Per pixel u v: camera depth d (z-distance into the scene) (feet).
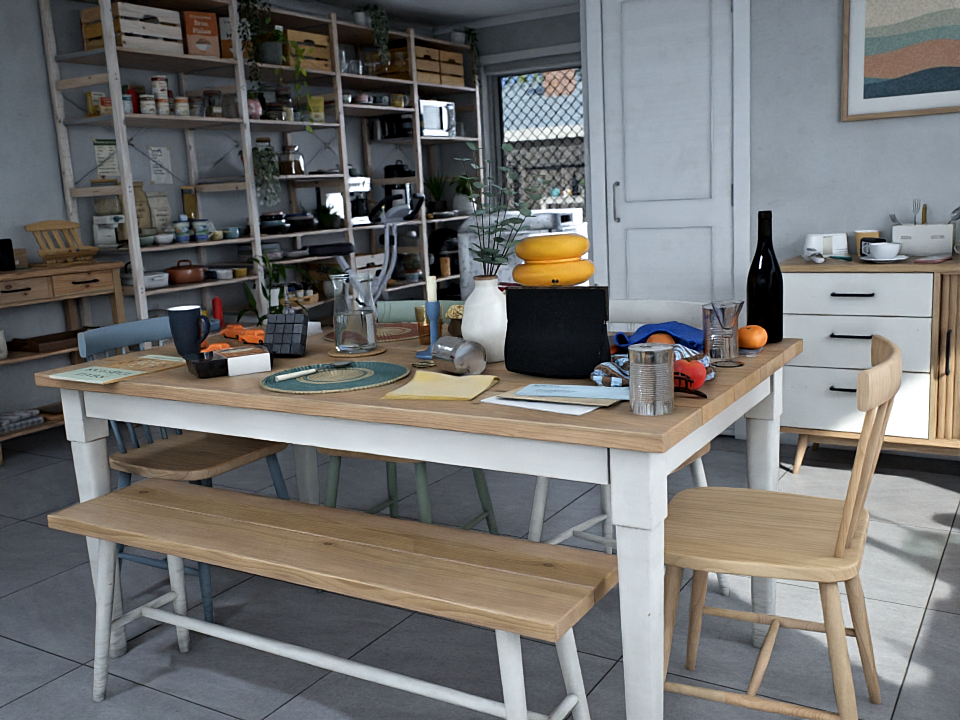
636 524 4.981
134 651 7.952
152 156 17.821
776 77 12.213
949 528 9.681
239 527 6.525
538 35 23.787
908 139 11.536
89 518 6.890
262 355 6.923
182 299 18.594
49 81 15.917
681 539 5.883
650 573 5.019
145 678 7.490
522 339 6.186
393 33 21.236
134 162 17.494
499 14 23.841
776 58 12.172
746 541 5.797
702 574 6.847
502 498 11.321
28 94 15.672
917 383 10.621
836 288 10.896
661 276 13.530
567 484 11.717
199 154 18.787
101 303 17.035
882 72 11.521
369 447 5.910
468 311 6.750
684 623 7.916
